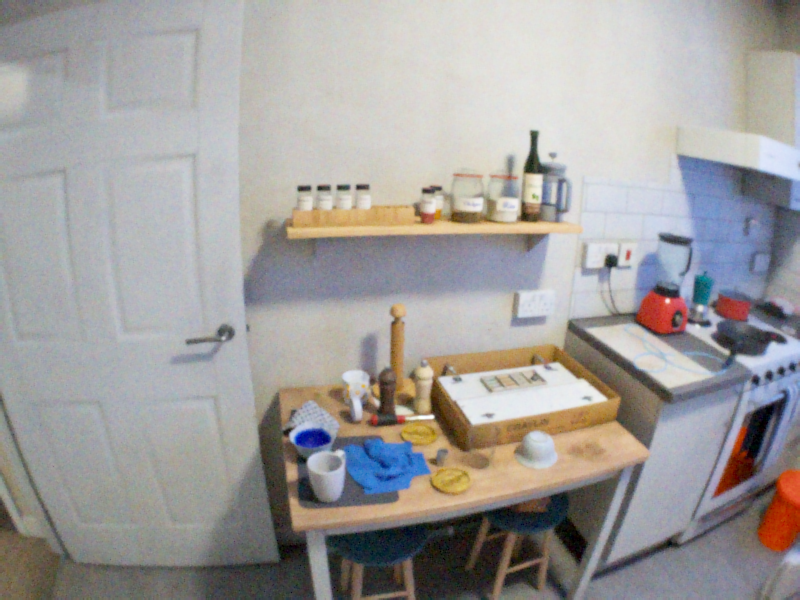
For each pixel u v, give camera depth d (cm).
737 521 178.2
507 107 151.0
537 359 173.0
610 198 170.7
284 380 161.1
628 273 183.4
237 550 164.6
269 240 145.8
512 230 142.9
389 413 144.0
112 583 142.9
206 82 115.5
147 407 138.4
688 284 195.2
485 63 144.5
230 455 151.3
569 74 152.3
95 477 139.2
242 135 133.8
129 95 109.9
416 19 134.9
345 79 136.2
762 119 168.3
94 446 136.0
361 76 137.0
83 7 95.8
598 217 171.7
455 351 174.0
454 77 143.8
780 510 152.3
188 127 118.0
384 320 163.4
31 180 107.3
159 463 144.9
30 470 130.2
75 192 112.8
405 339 167.5
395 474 116.5
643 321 175.2
